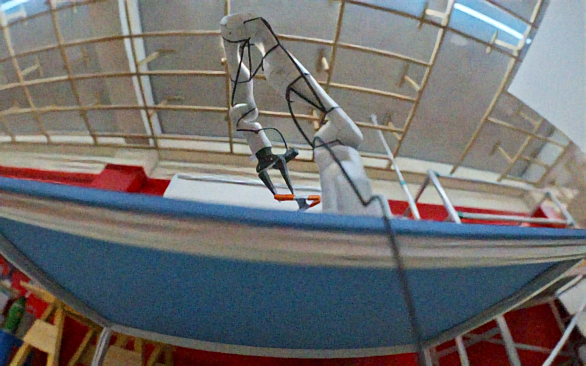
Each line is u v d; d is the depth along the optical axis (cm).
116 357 80.2
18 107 225.4
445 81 232.9
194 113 263.8
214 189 150.0
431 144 293.8
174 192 143.1
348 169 41.9
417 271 38.1
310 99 53.2
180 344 80.9
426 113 262.8
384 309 52.1
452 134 281.4
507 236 31.7
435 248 30.0
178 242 25.7
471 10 175.9
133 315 65.2
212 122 273.4
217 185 152.9
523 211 294.8
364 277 38.8
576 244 33.9
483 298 53.3
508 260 31.3
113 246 33.5
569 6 59.5
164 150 262.2
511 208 295.2
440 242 29.9
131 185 216.4
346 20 196.0
